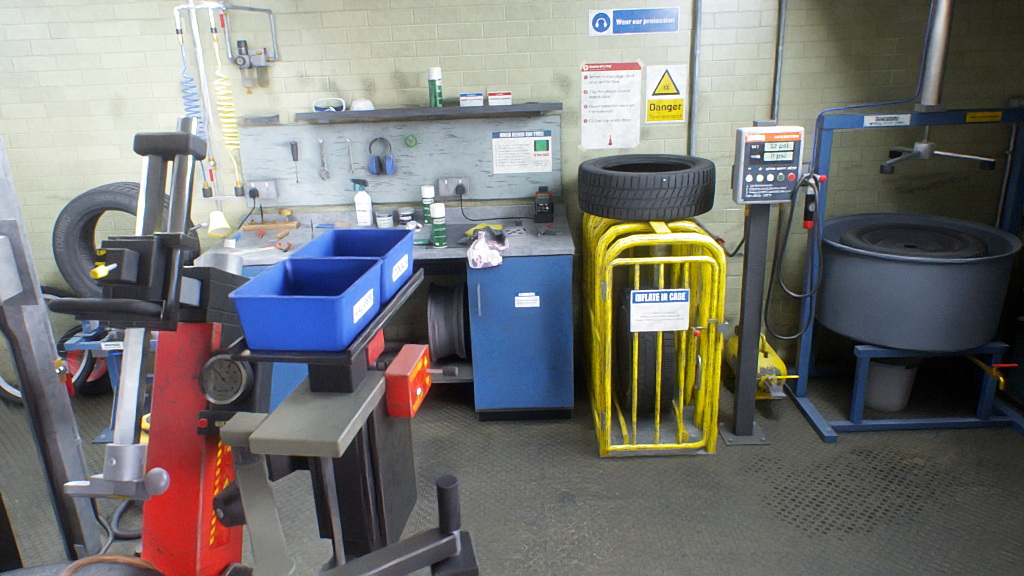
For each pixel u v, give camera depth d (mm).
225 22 3538
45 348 1741
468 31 3587
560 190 3820
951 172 3789
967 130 3719
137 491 1343
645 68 3636
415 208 3876
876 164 3779
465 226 3695
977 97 3666
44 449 1763
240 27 3591
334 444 1125
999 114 3201
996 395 3687
